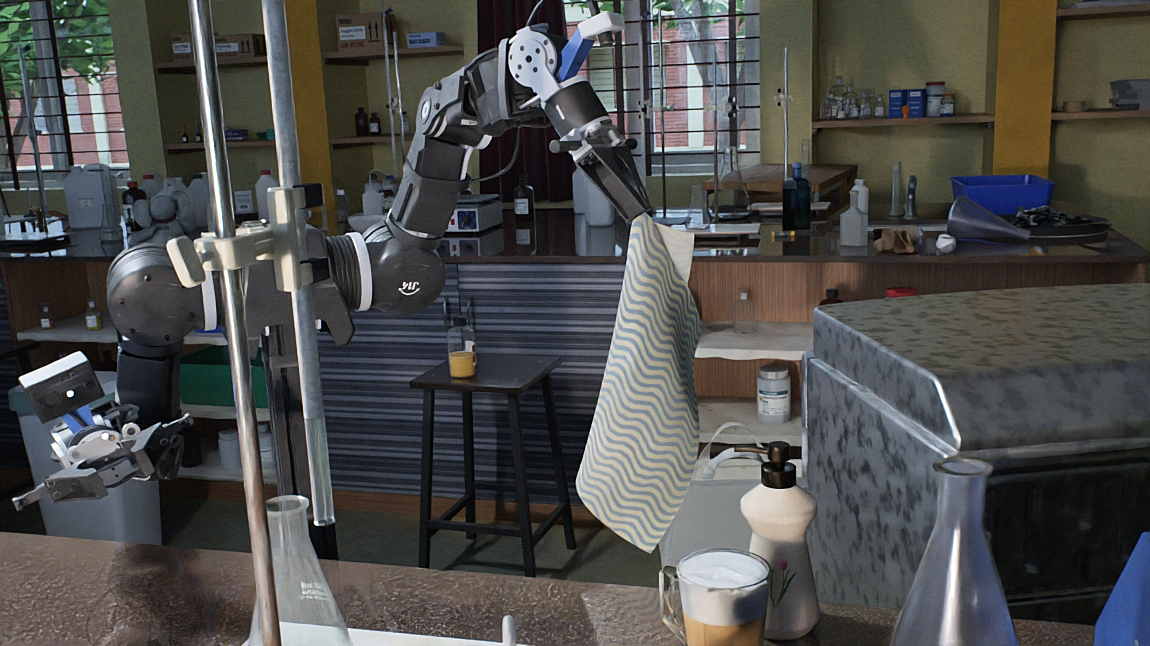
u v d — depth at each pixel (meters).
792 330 3.420
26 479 4.073
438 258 1.375
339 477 3.683
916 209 4.052
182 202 3.853
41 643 1.000
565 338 3.343
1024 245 3.082
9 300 3.903
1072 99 5.518
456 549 3.339
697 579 0.833
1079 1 5.411
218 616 1.038
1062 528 1.508
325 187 6.182
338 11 6.198
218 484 3.833
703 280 3.601
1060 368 1.526
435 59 6.406
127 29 6.309
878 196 5.886
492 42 5.680
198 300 1.262
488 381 2.931
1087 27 5.427
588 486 1.140
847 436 1.820
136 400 1.305
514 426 2.920
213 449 4.139
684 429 1.131
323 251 1.304
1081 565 1.536
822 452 1.952
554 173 5.637
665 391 1.112
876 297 3.457
